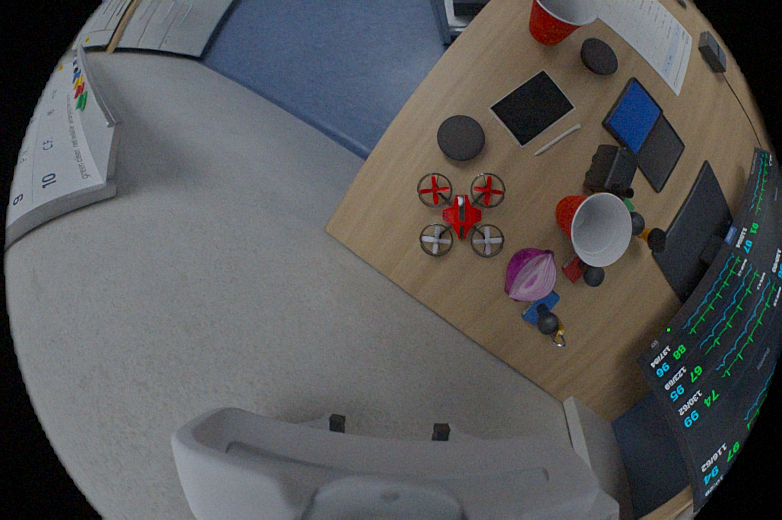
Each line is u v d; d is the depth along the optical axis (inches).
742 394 2.77
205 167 14.13
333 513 2.63
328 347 10.36
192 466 2.37
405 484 2.77
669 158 10.02
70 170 5.28
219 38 40.37
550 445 4.38
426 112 13.33
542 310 14.00
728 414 3.14
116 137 6.26
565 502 2.39
